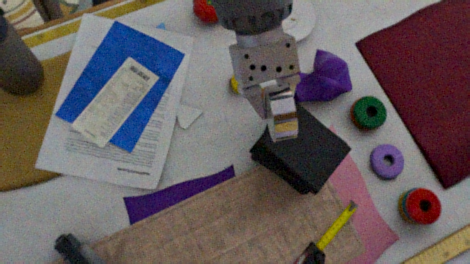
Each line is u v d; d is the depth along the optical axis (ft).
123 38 2.599
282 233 2.422
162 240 2.330
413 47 2.834
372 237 2.485
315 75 2.609
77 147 2.398
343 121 2.650
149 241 2.320
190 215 2.383
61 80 2.487
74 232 2.288
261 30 1.723
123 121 2.465
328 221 2.473
